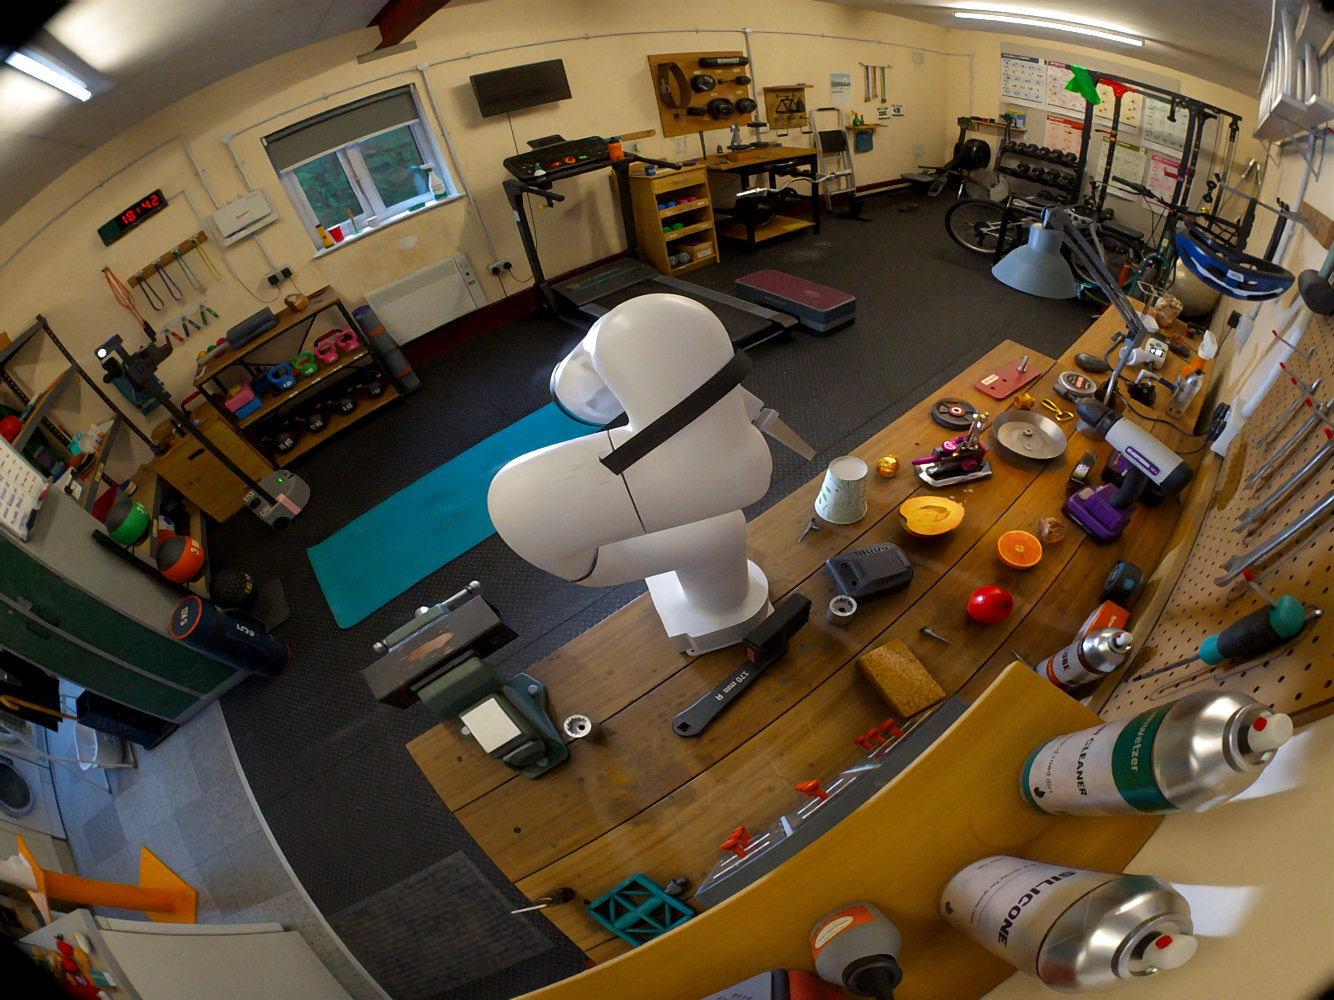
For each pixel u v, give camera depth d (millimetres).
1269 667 192
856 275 3135
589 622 1680
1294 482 284
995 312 2716
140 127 822
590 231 3103
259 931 713
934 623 659
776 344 2629
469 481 2189
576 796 552
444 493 2159
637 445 280
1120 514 638
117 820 993
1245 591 299
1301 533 246
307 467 2458
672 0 1890
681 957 191
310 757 1368
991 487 801
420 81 1666
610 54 2099
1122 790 145
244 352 1856
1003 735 265
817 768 550
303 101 1366
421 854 1140
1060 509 752
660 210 2857
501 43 1704
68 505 987
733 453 293
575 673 672
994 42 2822
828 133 3479
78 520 1019
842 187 4151
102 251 1154
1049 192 3816
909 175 4079
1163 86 1976
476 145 2188
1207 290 2126
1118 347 1117
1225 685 232
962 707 372
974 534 745
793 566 750
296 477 2191
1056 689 277
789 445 602
